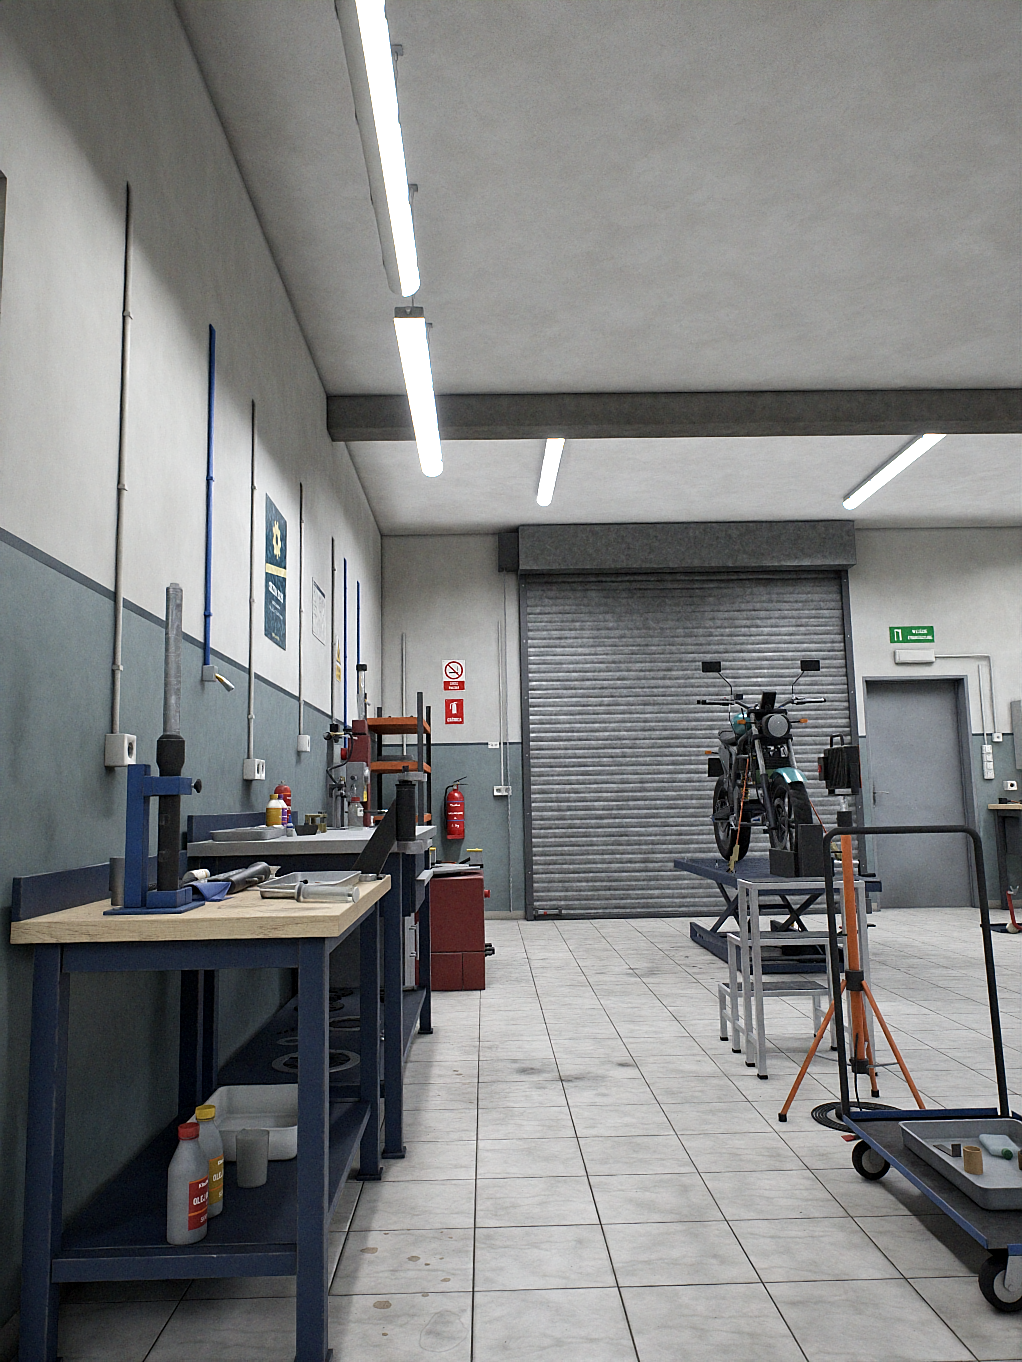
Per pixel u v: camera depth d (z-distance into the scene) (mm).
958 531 8792
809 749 8458
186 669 2911
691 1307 1914
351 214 3958
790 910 6160
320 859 2865
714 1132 2913
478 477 7188
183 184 2964
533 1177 2594
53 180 2048
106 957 1804
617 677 8524
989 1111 2626
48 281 2016
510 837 8378
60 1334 1860
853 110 3414
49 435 2008
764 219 4048
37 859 1922
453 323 4874
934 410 5762
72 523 2114
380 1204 2436
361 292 4562
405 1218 2351
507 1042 4054
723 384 5655
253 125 3430
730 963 3854
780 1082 3410
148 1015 2534
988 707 8597
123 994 2363
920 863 8575
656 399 5738
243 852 2826
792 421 5737
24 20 1928
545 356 5255
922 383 5696
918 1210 2339
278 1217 1896
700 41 3090
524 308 4740
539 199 3884
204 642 3104
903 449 6726
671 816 8356
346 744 6156
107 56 2363
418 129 3467
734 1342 1788
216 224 3334
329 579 5690
